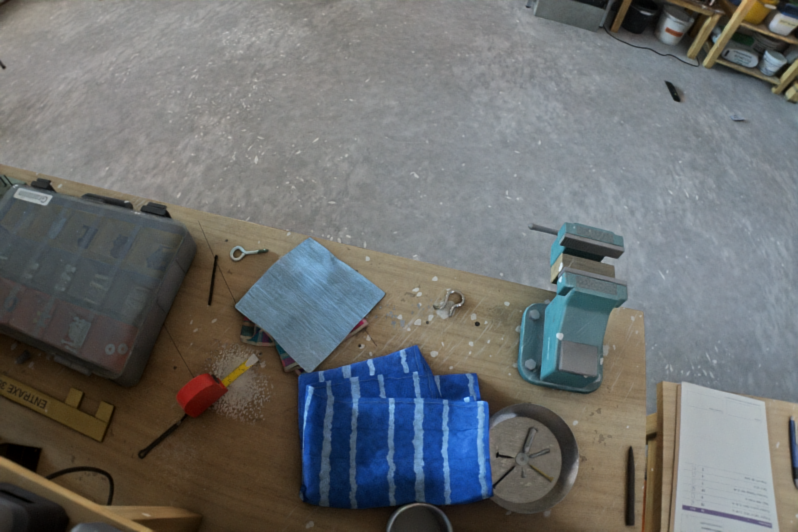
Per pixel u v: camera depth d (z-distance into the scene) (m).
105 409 0.544
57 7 2.829
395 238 1.772
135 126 2.054
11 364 0.564
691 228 1.918
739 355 1.562
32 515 0.220
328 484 0.496
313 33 2.559
